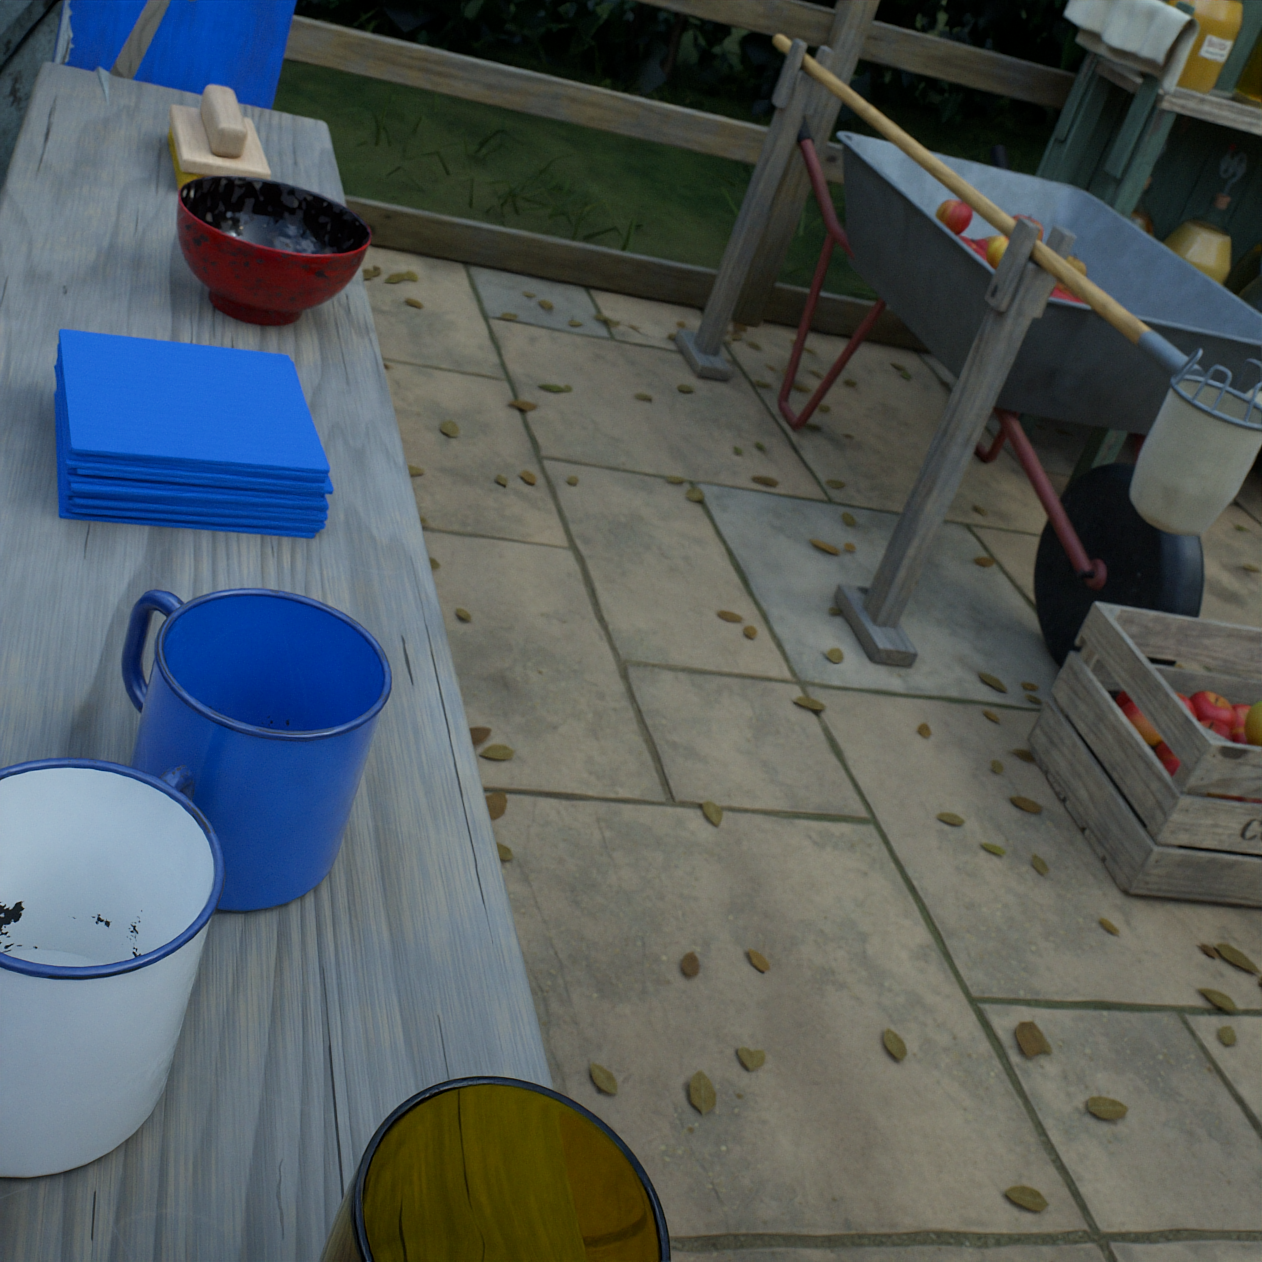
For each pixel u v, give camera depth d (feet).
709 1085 5.322
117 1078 1.391
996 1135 5.521
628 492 9.192
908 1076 5.653
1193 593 7.966
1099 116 12.035
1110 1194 5.427
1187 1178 5.597
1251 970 6.755
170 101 4.304
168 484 2.381
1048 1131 5.613
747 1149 5.147
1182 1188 5.547
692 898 6.168
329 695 1.911
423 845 1.941
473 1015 1.722
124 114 4.095
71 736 1.934
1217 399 6.127
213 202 3.280
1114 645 7.389
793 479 10.026
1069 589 8.706
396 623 2.358
